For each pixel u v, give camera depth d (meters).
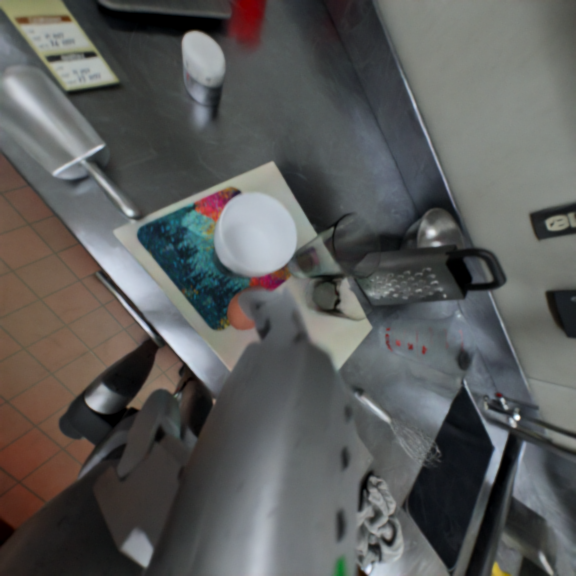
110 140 0.273
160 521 0.059
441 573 0.527
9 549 0.178
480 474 0.676
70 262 0.898
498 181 0.446
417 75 0.444
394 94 0.478
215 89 0.311
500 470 0.736
